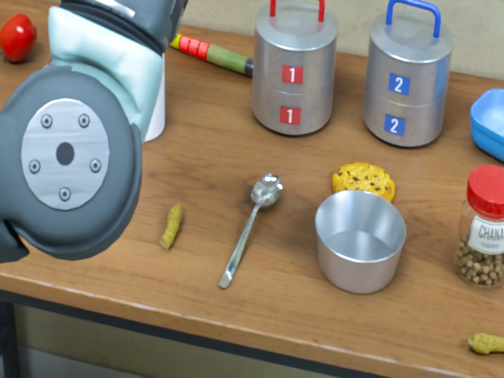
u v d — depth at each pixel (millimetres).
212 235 1266
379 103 1413
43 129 645
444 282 1222
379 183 1343
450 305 1192
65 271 1201
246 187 1343
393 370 1124
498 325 1170
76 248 646
